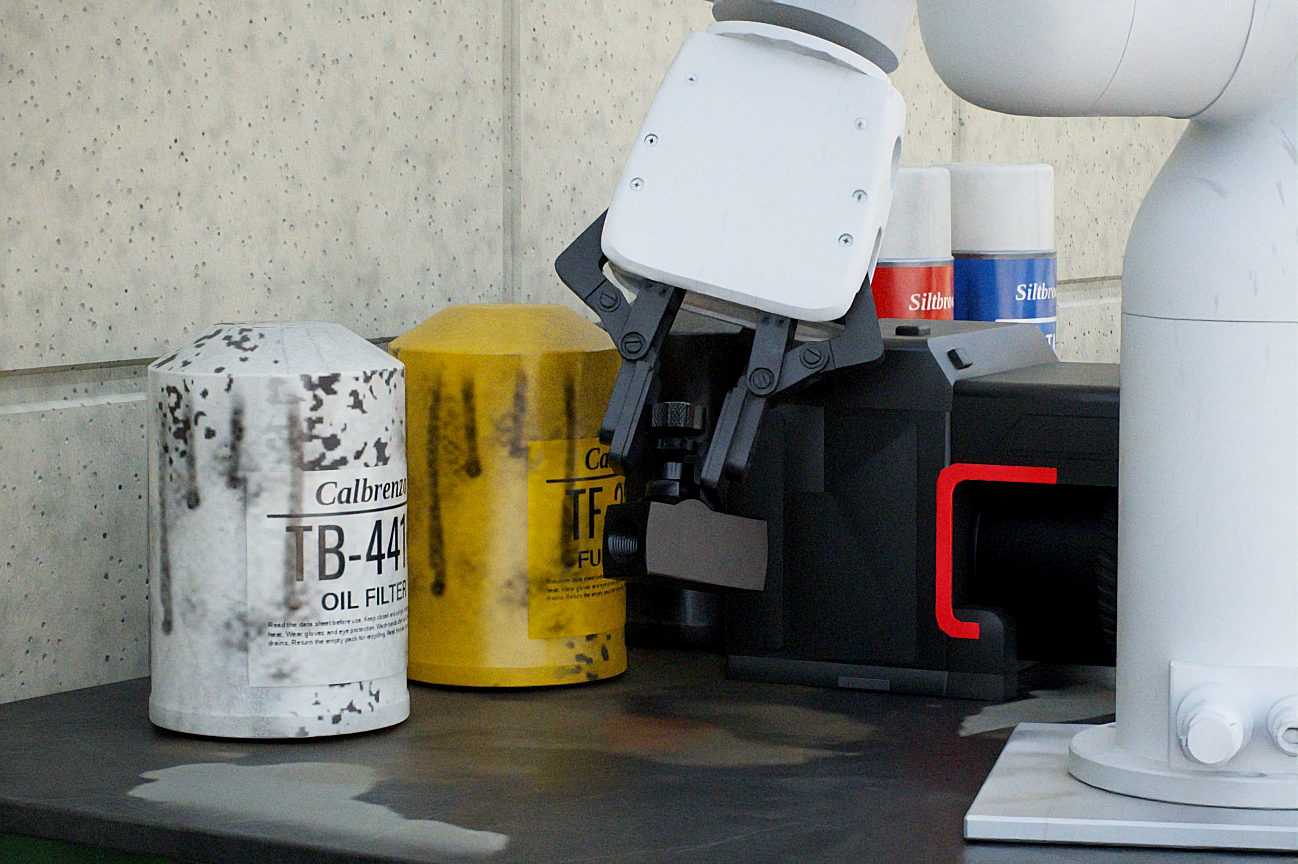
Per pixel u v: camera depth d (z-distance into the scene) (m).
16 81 1.441
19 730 1.384
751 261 1.415
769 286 1.413
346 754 1.335
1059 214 2.129
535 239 1.721
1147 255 1.214
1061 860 1.154
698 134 1.425
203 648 1.354
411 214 1.646
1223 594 1.200
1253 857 1.159
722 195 1.419
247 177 1.555
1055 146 2.121
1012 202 1.821
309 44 1.582
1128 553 1.230
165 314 1.518
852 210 1.415
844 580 1.472
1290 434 1.191
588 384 1.468
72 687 1.486
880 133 1.422
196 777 1.291
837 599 1.474
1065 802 1.201
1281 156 1.191
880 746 1.352
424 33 1.646
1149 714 1.222
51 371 1.470
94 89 1.477
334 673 1.355
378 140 1.624
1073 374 1.479
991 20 1.161
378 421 1.362
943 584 1.454
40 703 1.444
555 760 1.324
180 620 1.359
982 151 2.054
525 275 1.716
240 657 1.349
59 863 1.303
